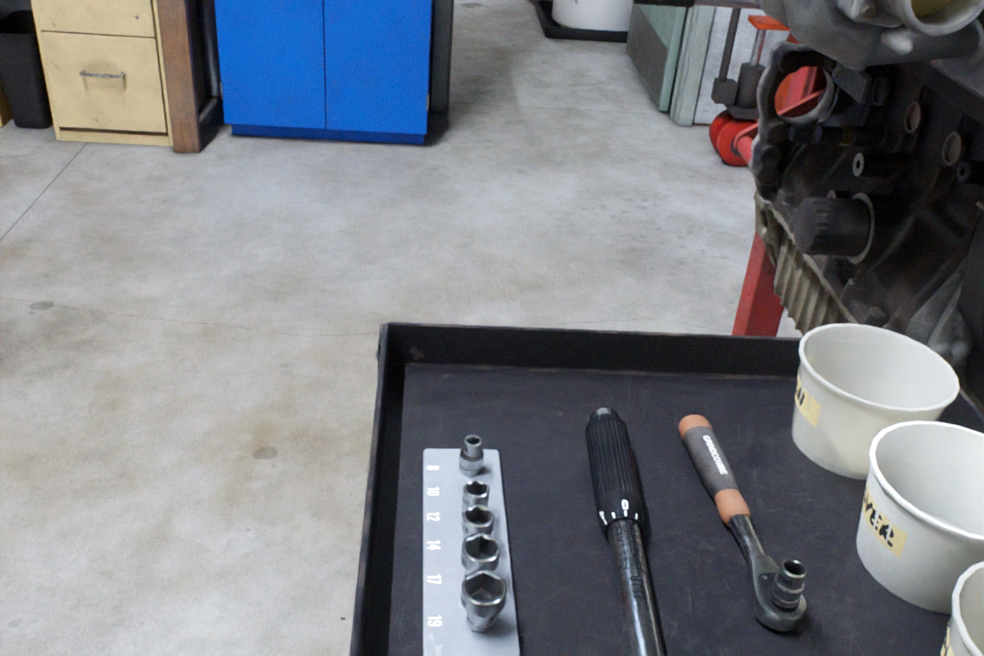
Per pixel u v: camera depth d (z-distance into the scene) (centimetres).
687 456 69.6
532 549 60.3
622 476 62.4
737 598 58.0
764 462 69.7
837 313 116.5
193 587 159.1
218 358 217.1
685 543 61.8
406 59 318.3
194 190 294.1
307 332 229.4
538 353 77.1
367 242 272.6
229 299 239.8
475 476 65.0
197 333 225.4
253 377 211.8
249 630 152.4
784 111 139.9
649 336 76.6
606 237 287.3
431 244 274.6
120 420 195.4
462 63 433.3
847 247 105.5
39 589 156.3
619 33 482.6
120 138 320.8
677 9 369.6
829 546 62.6
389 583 57.0
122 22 298.5
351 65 318.6
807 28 85.1
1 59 312.2
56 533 167.3
